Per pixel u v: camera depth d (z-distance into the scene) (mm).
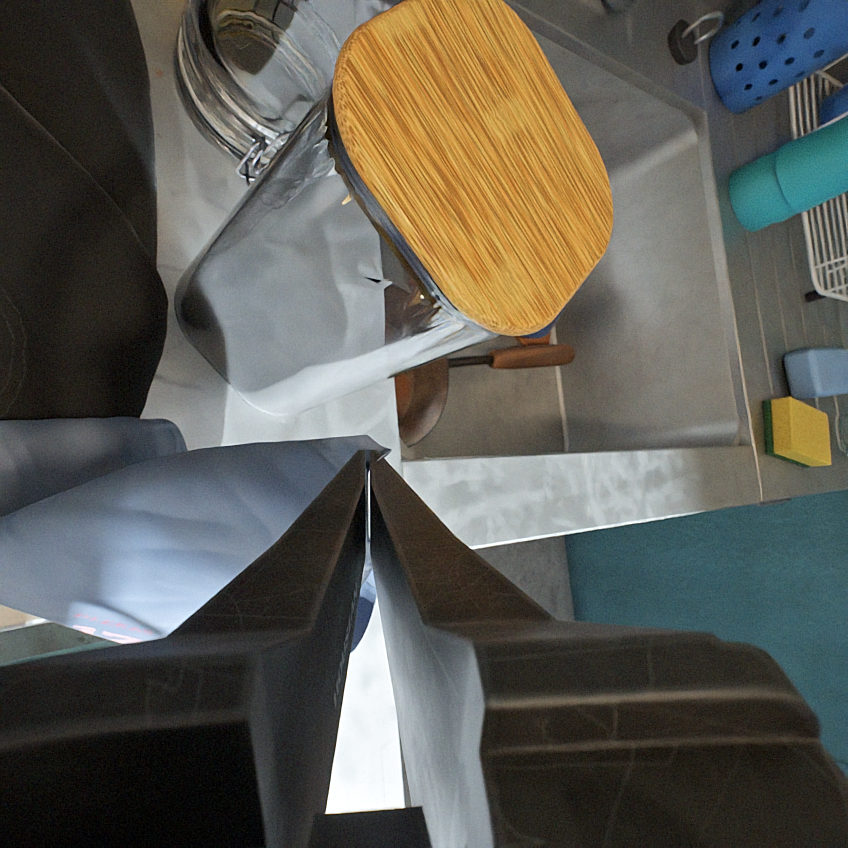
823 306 856
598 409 852
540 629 61
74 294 281
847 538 1211
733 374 704
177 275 330
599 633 55
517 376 855
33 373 271
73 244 284
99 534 186
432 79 186
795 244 830
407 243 178
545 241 208
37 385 272
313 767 78
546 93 220
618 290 825
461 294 181
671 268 763
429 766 76
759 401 709
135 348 292
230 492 155
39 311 276
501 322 190
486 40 204
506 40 210
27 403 269
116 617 234
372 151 168
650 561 1554
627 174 812
